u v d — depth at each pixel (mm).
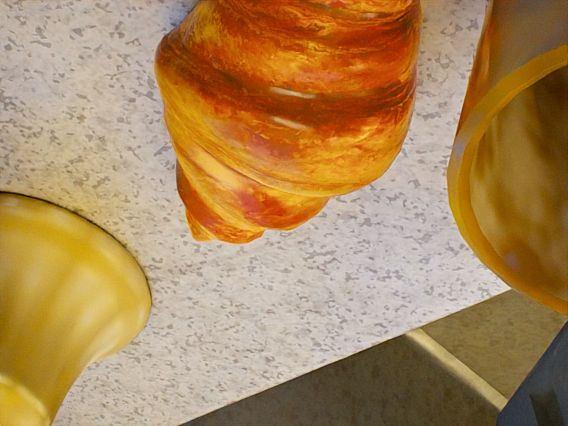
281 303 469
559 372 83
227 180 379
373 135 354
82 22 392
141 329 487
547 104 321
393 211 428
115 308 466
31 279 448
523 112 313
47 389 444
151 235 455
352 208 430
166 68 362
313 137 349
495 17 279
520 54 257
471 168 278
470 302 453
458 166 273
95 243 454
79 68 406
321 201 396
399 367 810
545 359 84
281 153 353
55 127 425
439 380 831
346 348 482
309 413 747
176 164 407
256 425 718
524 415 85
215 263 460
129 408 531
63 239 450
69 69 407
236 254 455
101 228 456
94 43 398
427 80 387
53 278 450
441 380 833
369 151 357
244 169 364
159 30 390
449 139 402
